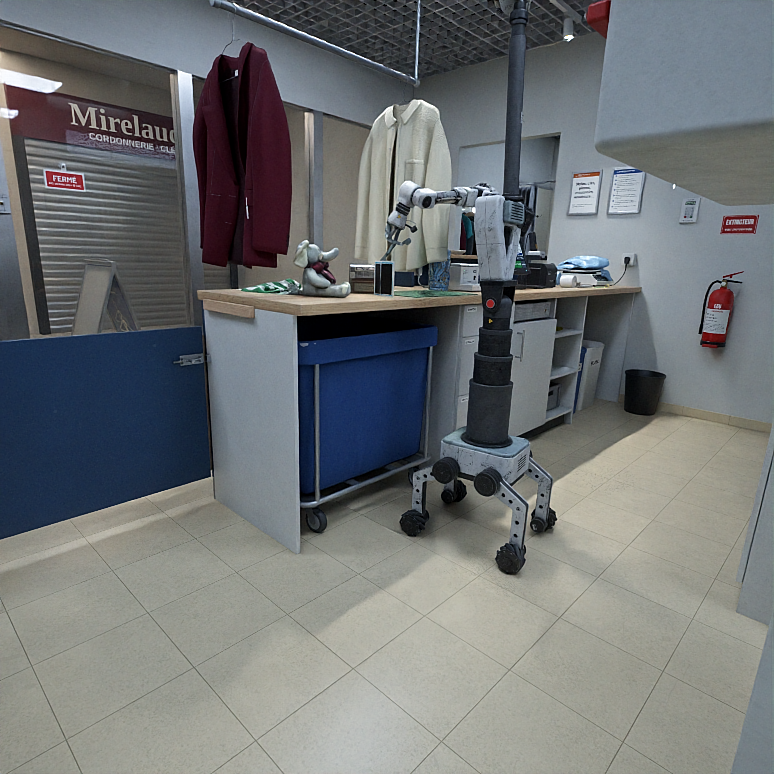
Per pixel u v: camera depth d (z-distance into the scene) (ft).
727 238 11.328
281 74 13.033
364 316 8.565
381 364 6.915
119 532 6.536
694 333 12.079
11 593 5.323
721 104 0.639
